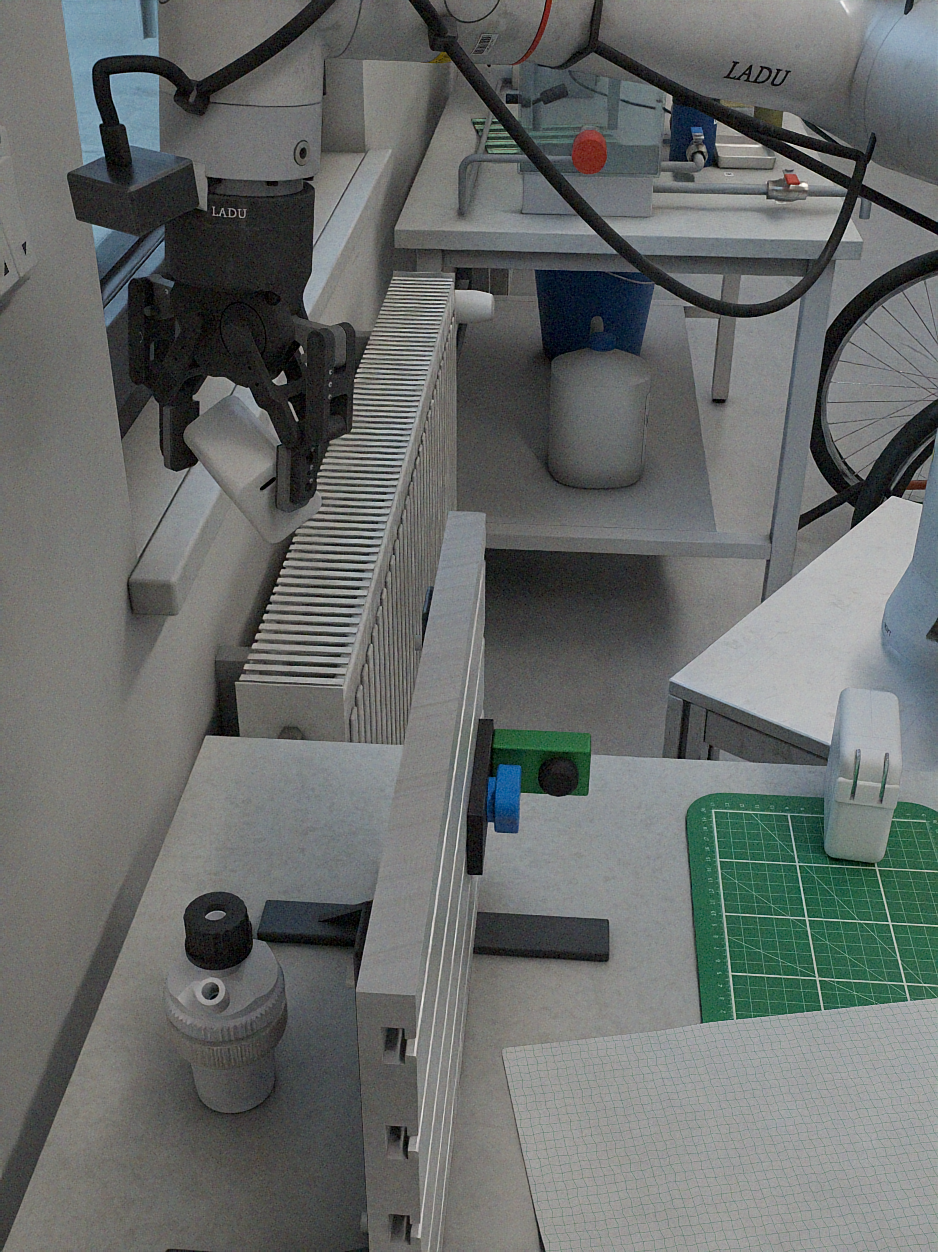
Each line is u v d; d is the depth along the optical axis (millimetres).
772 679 1285
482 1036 796
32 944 860
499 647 2619
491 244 2167
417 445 1645
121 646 1009
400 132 2434
